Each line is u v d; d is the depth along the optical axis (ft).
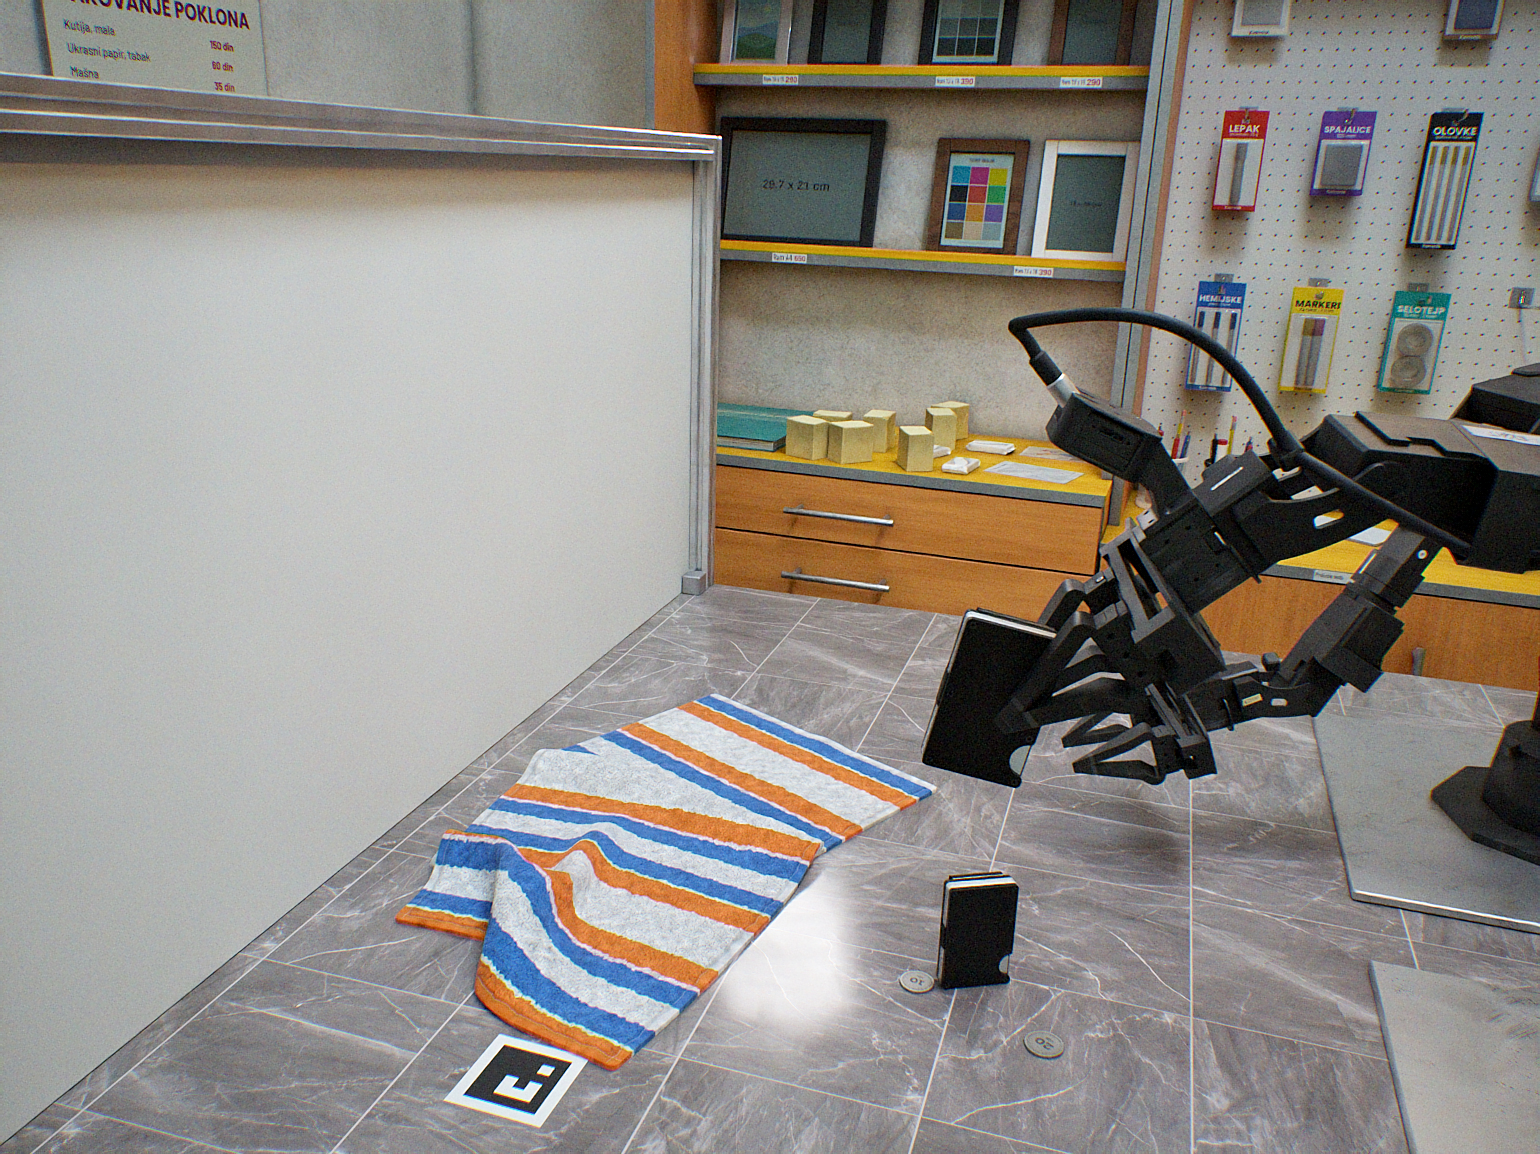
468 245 3.867
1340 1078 2.930
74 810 2.680
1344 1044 3.045
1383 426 1.983
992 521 7.129
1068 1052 2.977
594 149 4.381
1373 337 7.385
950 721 2.186
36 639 2.535
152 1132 2.658
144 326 2.699
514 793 4.057
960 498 7.154
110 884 2.802
